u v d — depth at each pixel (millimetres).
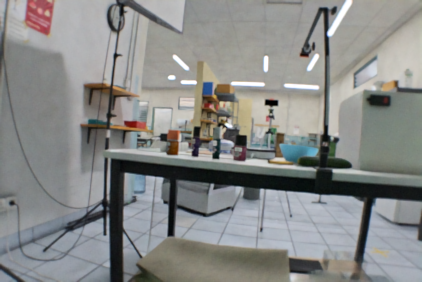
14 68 1293
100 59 2108
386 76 3828
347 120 893
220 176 761
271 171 696
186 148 1189
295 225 2364
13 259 1230
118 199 837
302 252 1725
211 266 1107
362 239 1188
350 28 3843
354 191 667
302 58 5709
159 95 10908
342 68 5988
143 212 2473
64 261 1308
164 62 7076
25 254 1304
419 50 2913
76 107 1881
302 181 704
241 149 773
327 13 689
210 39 5153
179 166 792
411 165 701
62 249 1449
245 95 10032
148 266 969
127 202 2668
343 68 5975
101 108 2213
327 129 674
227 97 5347
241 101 7815
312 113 9417
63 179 1793
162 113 13129
